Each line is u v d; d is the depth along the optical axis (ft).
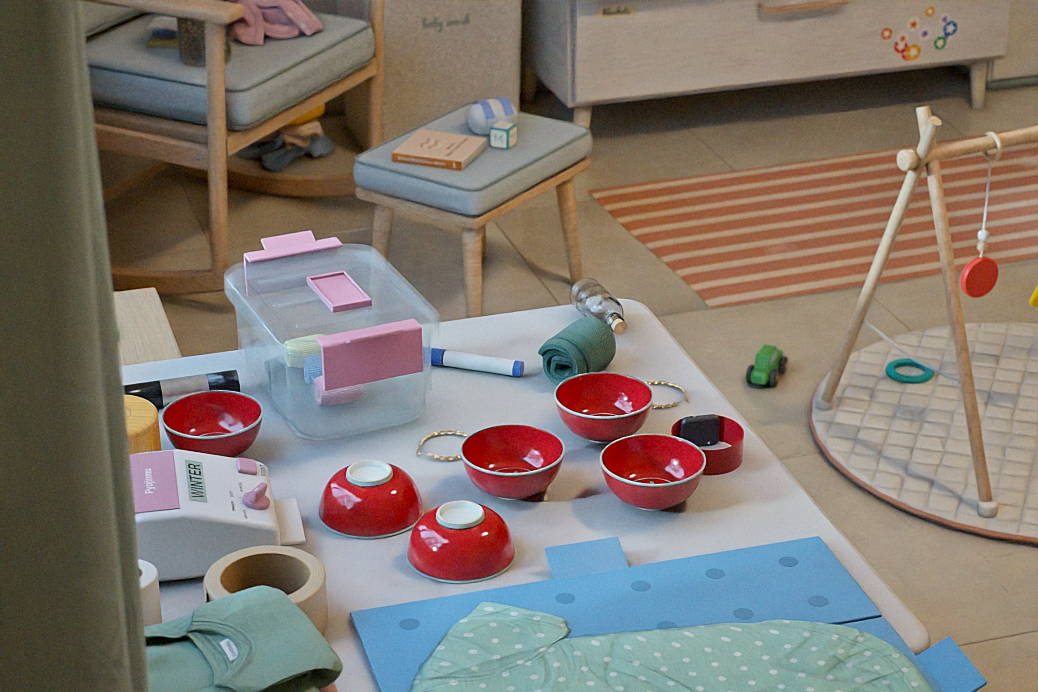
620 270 14.443
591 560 6.383
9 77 3.444
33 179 3.527
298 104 14.001
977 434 11.318
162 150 13.526
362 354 6.929
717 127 16.902
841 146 16.509
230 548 6.331
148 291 10.447
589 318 7.604
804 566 6.383
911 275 14.322
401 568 6.431
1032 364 12.978
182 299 14.071
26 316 3.600
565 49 15.937
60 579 3.813
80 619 3.866
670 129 16.869
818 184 15.775
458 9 15.888
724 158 16.297
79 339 3.678
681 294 14.092
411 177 13.074
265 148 16.264
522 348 7.766
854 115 17.128
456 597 6.244
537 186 13.405
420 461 7.020
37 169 3.525
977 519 11.347
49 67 3.474
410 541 6.452
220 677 5.461
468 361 7.581
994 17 16.762
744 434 7.171
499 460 6.926
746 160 16.256
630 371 7.595
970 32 16.754
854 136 16.703
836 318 13.748
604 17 15.779
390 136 16.167
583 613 6.164
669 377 7.551
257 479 6.562
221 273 13.672
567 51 15.897
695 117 17.110
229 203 15.553
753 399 12.750
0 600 3.762
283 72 13.668
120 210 15.447
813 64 16.458
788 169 16.046
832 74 16.618
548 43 16.322
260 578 6.246
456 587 6.335
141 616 4.378
